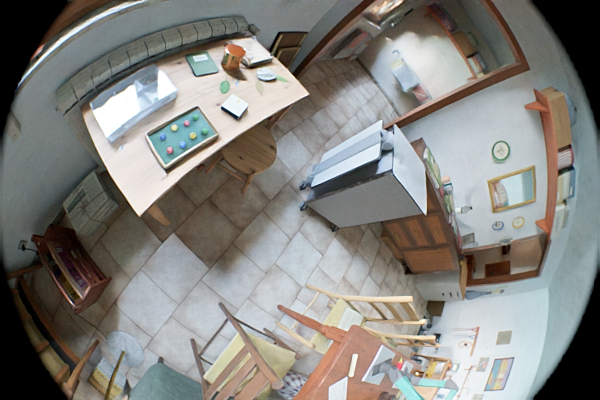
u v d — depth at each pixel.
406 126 1.497
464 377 1.220
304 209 1.511
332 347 0.696
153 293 0.809
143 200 0.389
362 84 2.953
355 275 1.754
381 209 1.163
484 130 1.013
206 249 1.076
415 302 2.435
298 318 0.993
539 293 0.969
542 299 0.830
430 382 0.616
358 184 1.038
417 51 2.385
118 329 0.577
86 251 0.566
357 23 1.620
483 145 1.094
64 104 0.182
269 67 0.749
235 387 0.366
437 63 2.309
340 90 2.410
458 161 1.362
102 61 0.250
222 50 0.619
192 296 0.947
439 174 1.379
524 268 1.714
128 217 0.821
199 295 0.974
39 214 0.252
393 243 2.062
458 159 1.351
